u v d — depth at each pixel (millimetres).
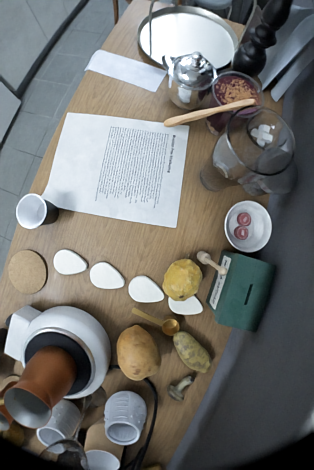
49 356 213
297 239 237
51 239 326
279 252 267
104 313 308
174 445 263
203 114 267
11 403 157
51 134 1295
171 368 293
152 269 320
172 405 280
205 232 330
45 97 1344
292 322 191
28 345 237
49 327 249
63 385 192
